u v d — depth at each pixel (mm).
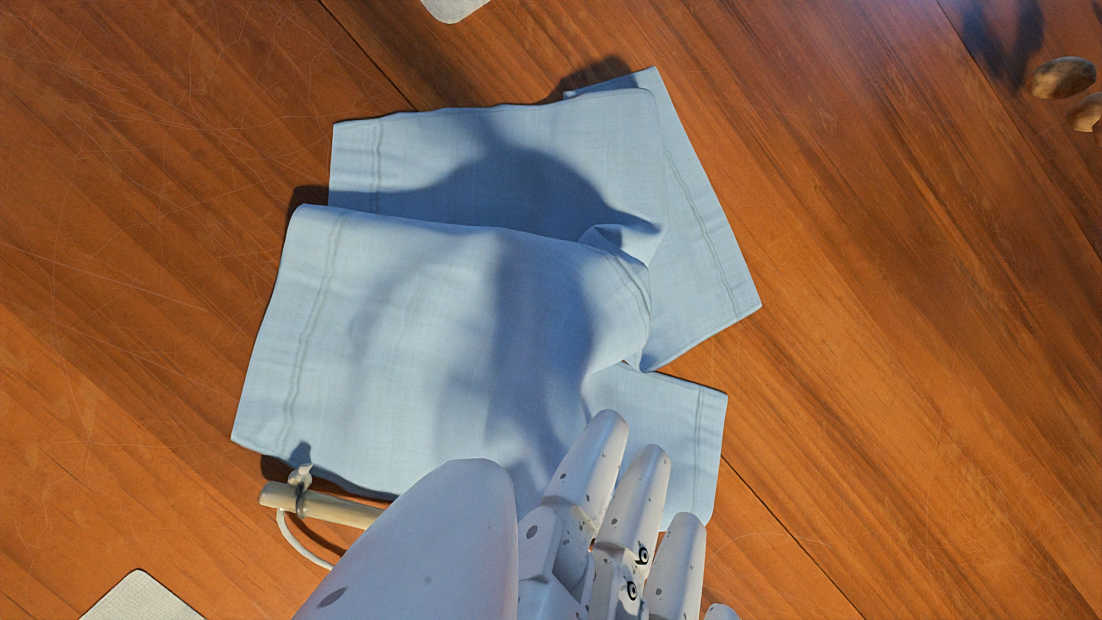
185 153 208
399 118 237
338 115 230
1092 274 428
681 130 292
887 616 316
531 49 266
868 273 337
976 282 374
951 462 348
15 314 185
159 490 195
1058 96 331
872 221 342
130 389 195
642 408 263
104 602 186
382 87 238
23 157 190
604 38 282
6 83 190
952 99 384
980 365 367
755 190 310
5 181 187
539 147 259
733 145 307
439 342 204
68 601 183
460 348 201
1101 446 410
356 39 236
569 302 175
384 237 211
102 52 201
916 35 376
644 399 266
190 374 202
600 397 245
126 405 194
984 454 360
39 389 185
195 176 208
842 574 306
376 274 212
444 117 244
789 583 292
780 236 313
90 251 194
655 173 247
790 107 326
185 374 201
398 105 239
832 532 307
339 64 232
